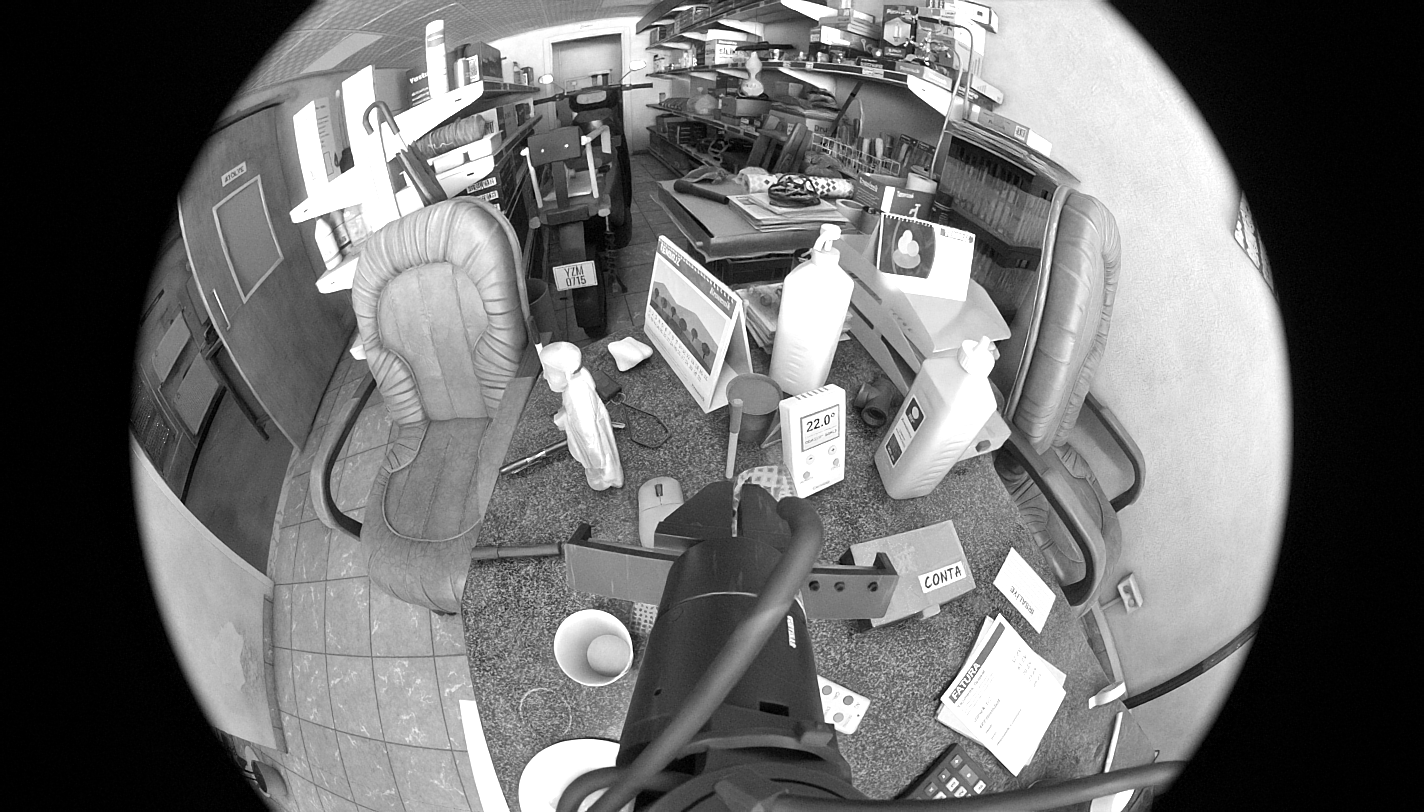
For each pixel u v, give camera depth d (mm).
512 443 538
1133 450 664
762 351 674
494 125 1018
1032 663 314
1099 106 352
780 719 69
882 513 482
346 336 1931
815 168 1217
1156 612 516
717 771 51
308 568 932
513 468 492
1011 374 1285
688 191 1078
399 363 790
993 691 304
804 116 1433
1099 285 574
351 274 872
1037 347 633
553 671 347
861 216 963
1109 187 521
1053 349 587
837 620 395
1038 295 580
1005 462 800
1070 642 323
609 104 1623
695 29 2024
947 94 804
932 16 594
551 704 321
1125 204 488
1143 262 513
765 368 647
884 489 506
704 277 498
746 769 52
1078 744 204
